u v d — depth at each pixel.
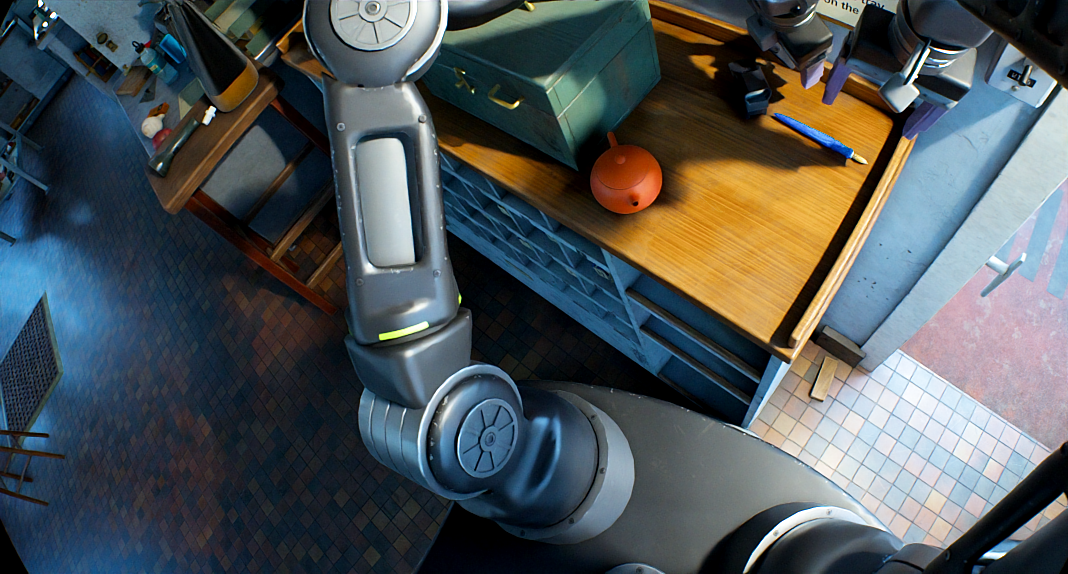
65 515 2.033
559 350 1.652
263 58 1.600
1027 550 0.150
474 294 1.821
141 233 2.675
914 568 0.267
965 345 1.274
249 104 1.312
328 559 1.579
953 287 0.804
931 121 0.443
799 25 0.472
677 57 0.767
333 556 1.579
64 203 3.331
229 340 2.092
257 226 1.955
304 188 2.042
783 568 0.371
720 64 0.740
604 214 0.694
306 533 1.639
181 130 1.320
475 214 1.334
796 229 0.609
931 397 1.258
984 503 1.094
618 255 0.682
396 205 0.351
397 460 0.386
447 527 0.556
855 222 0.589
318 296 1.872
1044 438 1.095
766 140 0.668
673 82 0.750
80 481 2.085
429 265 0.356
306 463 1.748
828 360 1.392
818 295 0.537
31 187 3.819
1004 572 0.160
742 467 0.496
